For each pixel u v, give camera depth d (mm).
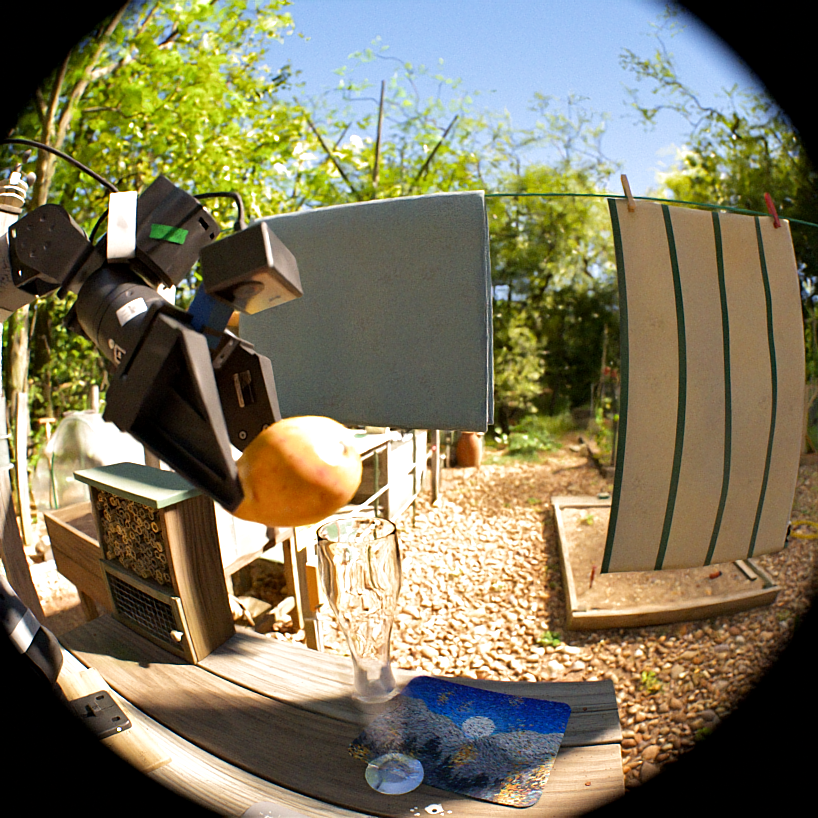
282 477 198
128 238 241
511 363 7653
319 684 437
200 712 338
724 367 519
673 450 536
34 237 203
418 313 629
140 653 422
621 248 557
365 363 651
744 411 498
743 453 492
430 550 2607
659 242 537
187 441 209
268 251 225
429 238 619
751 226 478
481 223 597
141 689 345
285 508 202
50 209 207
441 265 616
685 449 525
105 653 392
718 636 1178
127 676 361
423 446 3931
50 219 208
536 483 4170
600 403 7972
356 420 658
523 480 4359
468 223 601
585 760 263
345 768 286
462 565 2390
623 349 563
